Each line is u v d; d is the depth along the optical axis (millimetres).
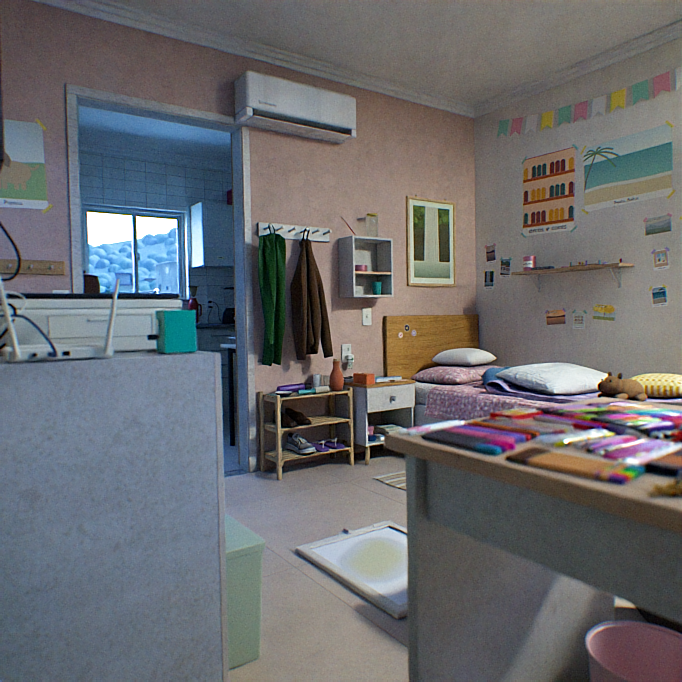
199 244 5627
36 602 1071
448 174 4396
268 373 3541
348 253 3724
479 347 4585
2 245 2715
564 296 3934
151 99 3099
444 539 1003
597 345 3745
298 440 3483
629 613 1790
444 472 938
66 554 1099
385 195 4044
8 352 1064
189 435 1234
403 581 2016
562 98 3893
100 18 2937
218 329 5437
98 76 2944
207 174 5904
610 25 3249
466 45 3461
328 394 3489
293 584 2022
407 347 4139
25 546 1058
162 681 1211
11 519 1044
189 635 1243
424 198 4232
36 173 2790
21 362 1088
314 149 3699
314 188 3705
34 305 1256
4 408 1035
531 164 4116
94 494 1125
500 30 3285
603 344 3711
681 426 994
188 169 5788
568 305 3911
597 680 1126
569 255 3891
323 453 3477
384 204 4041
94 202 5286
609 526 703
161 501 1202
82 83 2901
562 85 3889
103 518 1136
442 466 941
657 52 3367
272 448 3567
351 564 2161
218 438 1273
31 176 2778
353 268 3689
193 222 5742
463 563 1032
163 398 1200
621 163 3568
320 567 2147
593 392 3287
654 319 3436
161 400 1197
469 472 892
